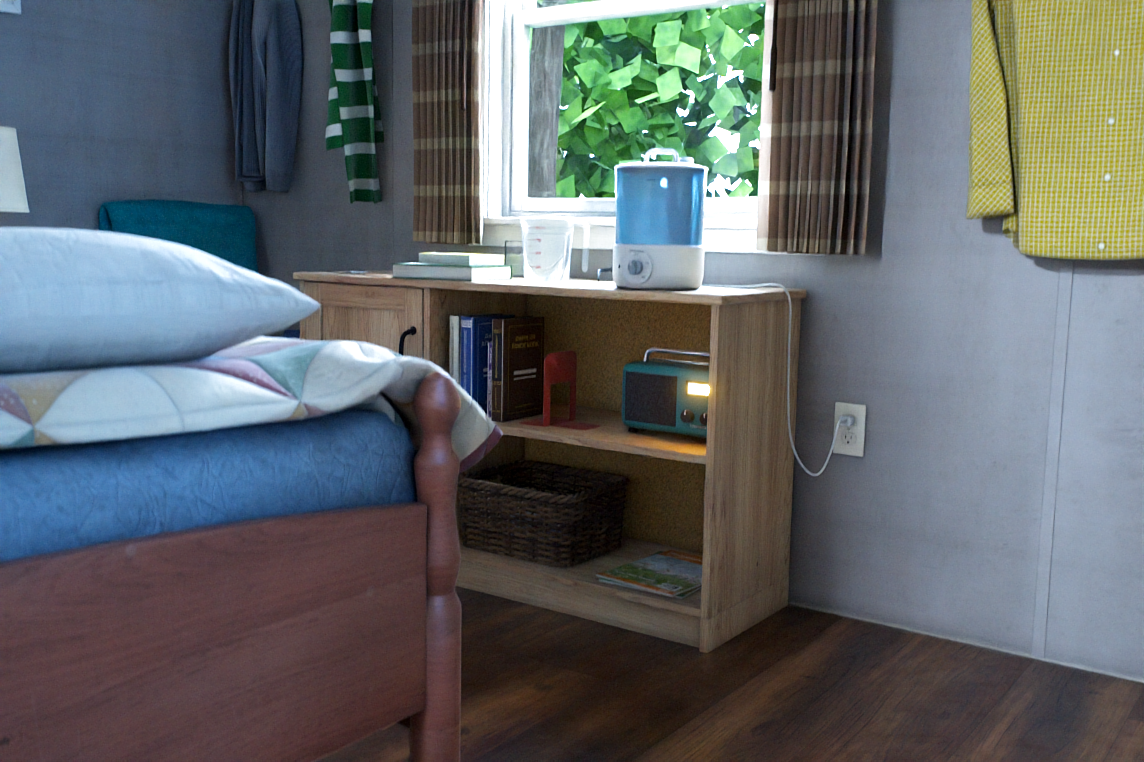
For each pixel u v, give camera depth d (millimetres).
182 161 3389
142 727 1078
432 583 1395
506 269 2655
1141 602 2168
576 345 2851
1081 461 2205
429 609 1396
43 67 3023
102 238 1241
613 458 2818
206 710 1136
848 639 2375
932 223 2327
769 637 2377
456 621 1412
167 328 1223
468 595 2611
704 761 1811
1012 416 2272
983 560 2332
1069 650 2252
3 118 2949
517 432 2517
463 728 1913
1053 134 2073
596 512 2768
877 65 2363
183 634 1105
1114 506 2179
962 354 2317
